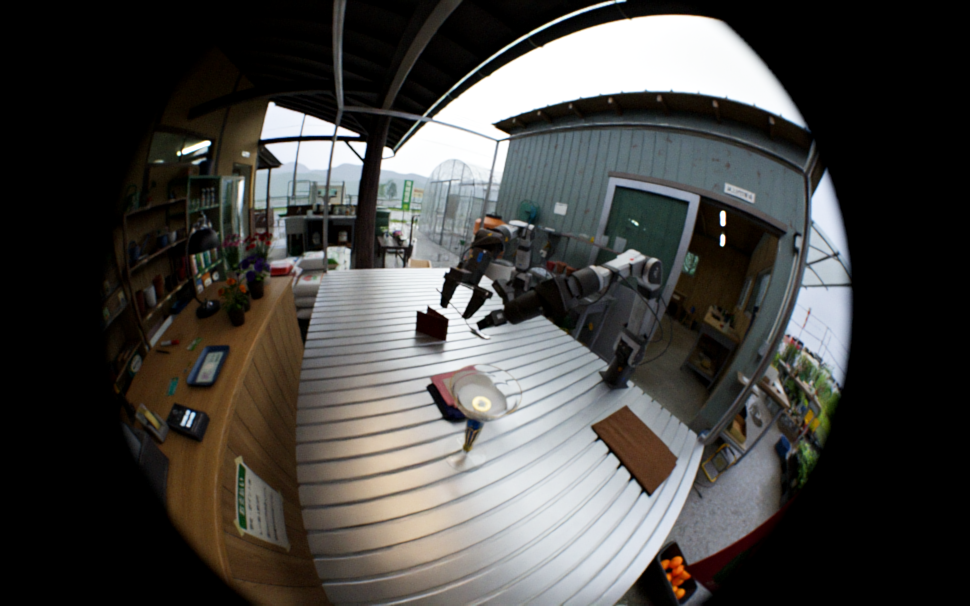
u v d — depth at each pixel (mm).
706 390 1955
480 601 116
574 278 427
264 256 847
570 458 377
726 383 1068
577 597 103
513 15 523
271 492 337
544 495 299
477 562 180
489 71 1051
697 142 1034
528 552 198
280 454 524
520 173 3340
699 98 683
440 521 240
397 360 577
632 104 1418
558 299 415
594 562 161
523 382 589
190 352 338
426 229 9762
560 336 879
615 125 553
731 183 873
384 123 1806
